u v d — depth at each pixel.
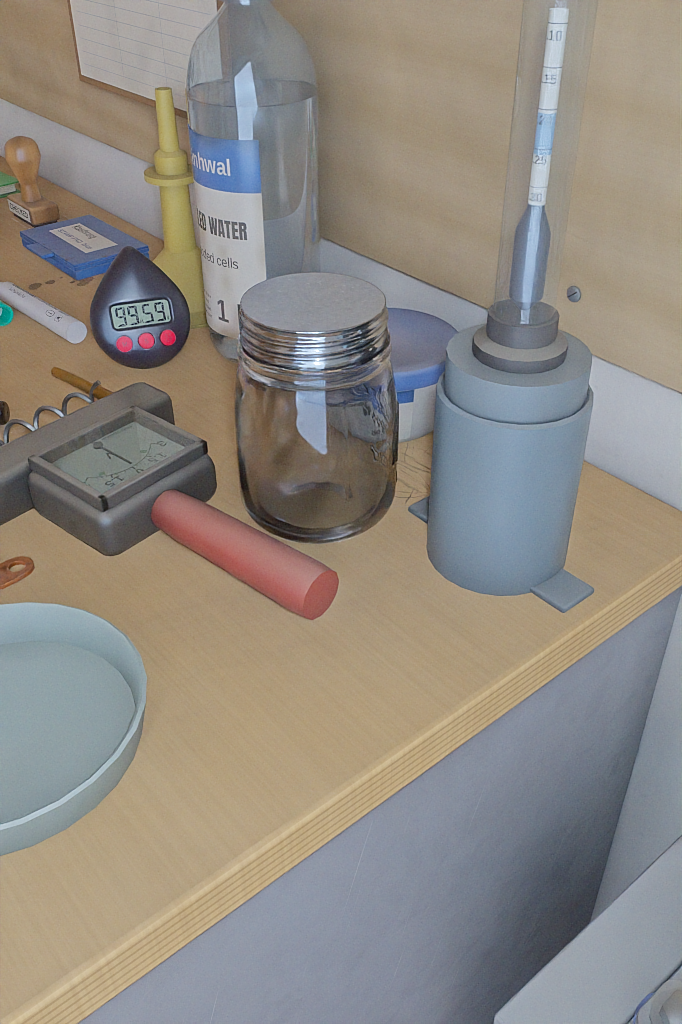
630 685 0.557
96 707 0.400
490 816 0.508
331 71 0.589
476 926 0.575
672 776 0.616
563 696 0.497
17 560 0.480
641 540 0.497
